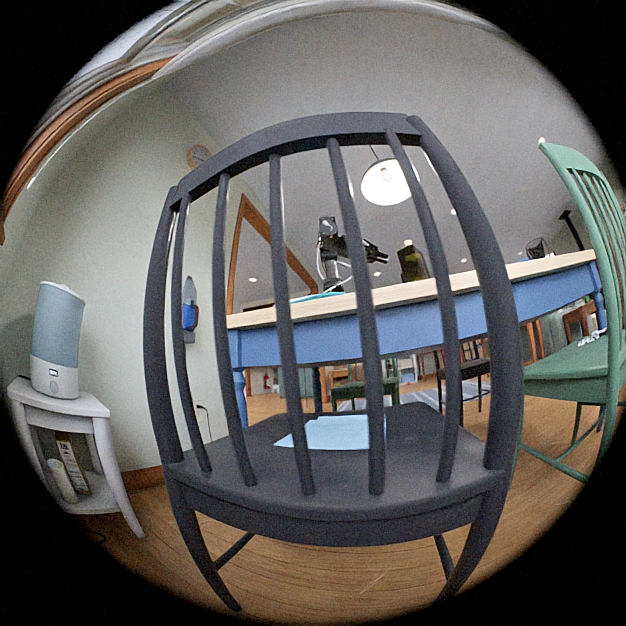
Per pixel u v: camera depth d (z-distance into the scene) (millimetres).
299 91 983
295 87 945
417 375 4377
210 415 957
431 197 2108
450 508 83
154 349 187
